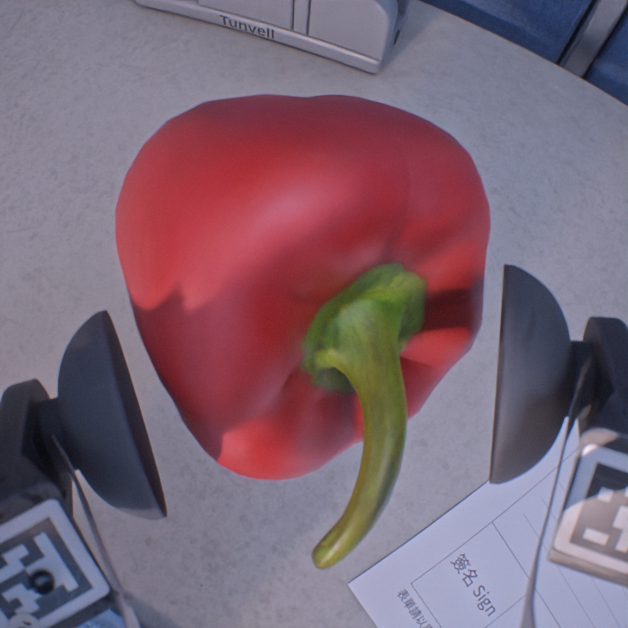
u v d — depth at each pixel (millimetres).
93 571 69
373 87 263
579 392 82
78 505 199
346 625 192
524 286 83
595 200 253
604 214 251
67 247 229
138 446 112
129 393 115
